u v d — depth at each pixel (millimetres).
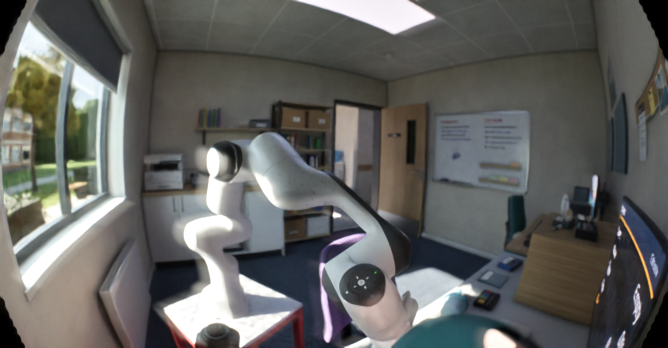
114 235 1145
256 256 2787
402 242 417
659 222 160
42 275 306
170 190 2216
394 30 2190
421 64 3140
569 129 1730
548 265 622
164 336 1209
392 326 339
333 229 4035
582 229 555
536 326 540
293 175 477
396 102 4053
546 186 2022
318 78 3506
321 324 1658
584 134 1572
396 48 2681
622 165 656
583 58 1403
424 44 2454
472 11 1557
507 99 2378
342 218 4711
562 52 1621
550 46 1645
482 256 2735
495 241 2594
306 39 2540
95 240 842
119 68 1258
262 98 3113
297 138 3449
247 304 849
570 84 1630
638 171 403
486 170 2713
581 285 483
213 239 707
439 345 102
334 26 2206
